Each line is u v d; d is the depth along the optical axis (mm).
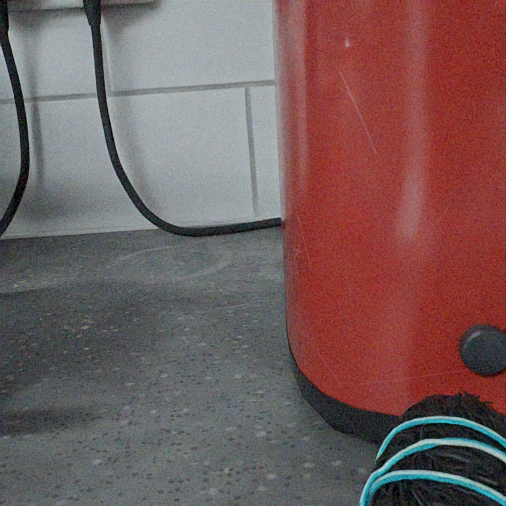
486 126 165
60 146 502
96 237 500
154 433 223
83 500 191
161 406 241
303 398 238
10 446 223
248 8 476
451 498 122
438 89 165
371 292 184
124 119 497
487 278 175
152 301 351
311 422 222
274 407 234
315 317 202
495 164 168
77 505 189
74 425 233
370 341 188
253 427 222
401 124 169
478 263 174
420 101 167
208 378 259
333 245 189
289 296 229
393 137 170
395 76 167
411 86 166
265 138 500
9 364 287
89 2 450
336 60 174
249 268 395
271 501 184
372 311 185
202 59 485
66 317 338
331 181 184
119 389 256
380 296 183
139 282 385
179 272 398
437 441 141
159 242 471
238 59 485
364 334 188
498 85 163
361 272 184
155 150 503
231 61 485
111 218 517
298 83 190
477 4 159
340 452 204
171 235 489
